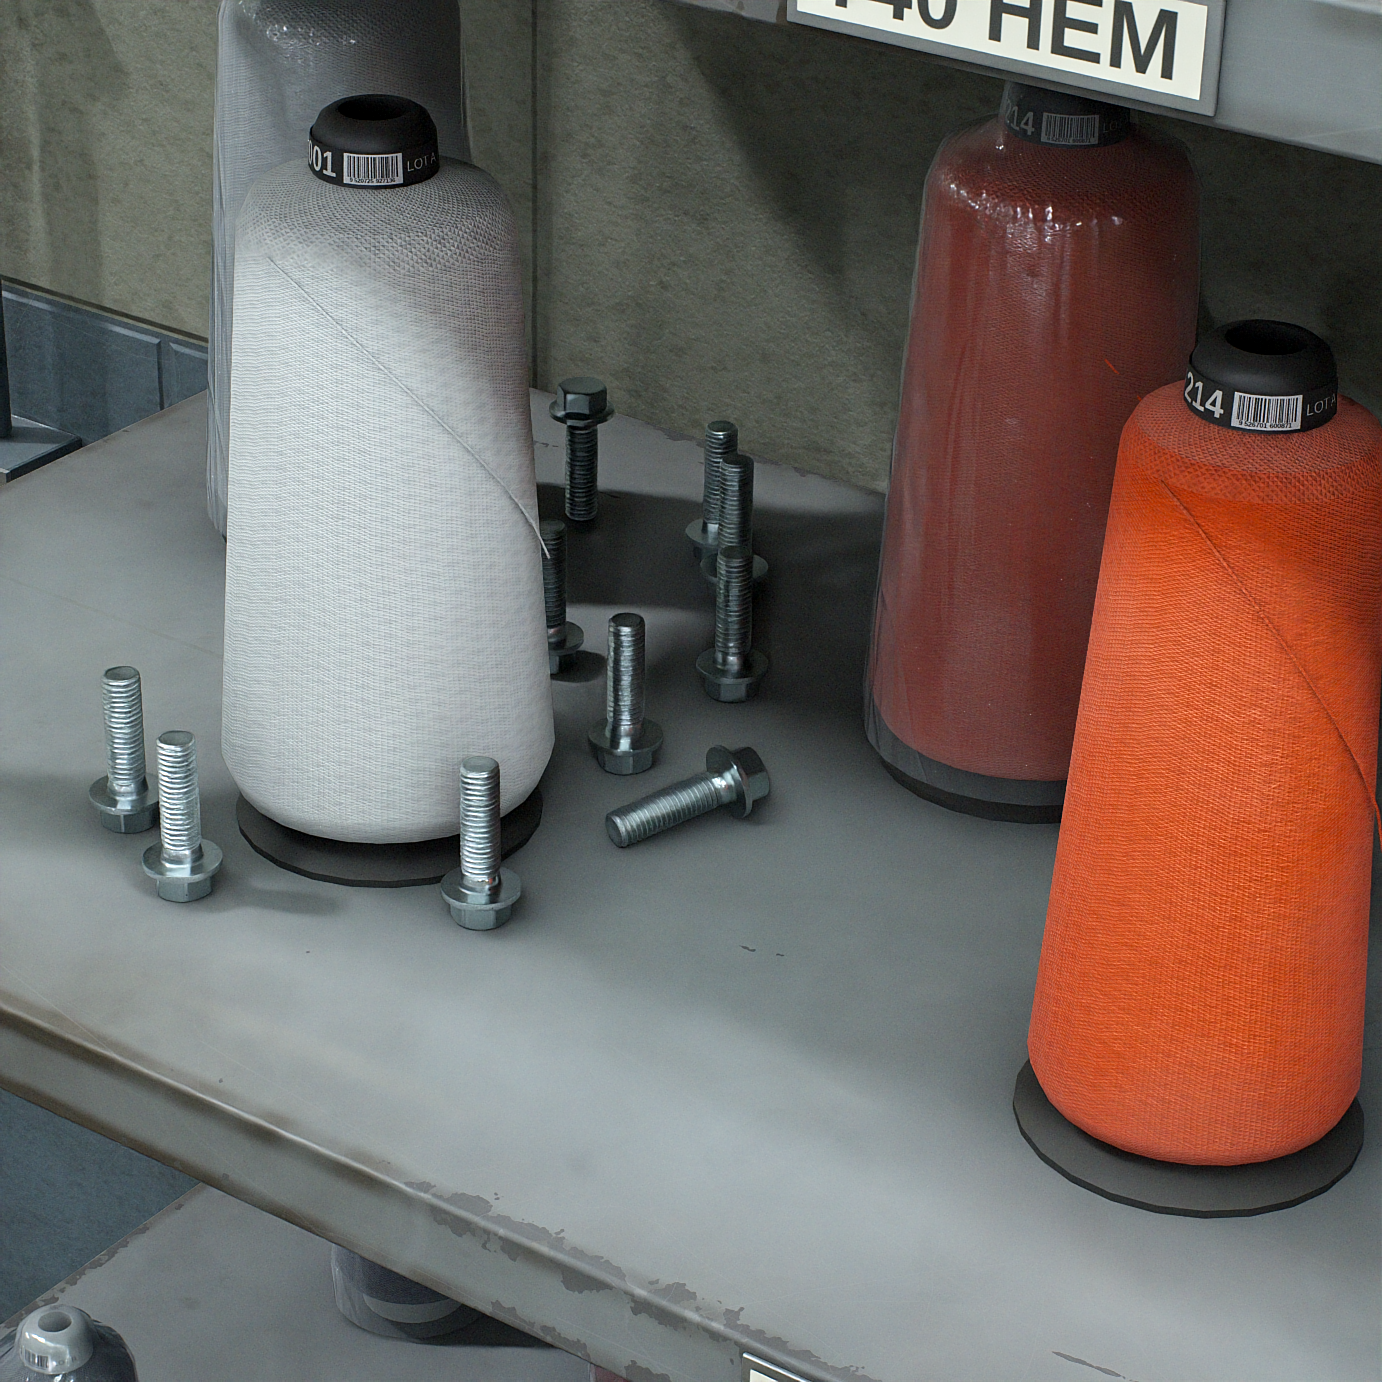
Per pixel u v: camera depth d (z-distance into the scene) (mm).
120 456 1329
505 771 1057
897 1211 923
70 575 1240
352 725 1033
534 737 1066
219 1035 989
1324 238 1198
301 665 1030
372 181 986
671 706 1164
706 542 1248
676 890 1062
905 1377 863
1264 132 667
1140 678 875
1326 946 901
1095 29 677
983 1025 1001
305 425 998
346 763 1038
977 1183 934
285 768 1047
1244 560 850
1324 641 862
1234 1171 930
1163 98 674
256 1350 1435
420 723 1034
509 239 1002
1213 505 847
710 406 1379
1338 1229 919
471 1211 919
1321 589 855
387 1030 993
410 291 981
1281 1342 878
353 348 986
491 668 1040
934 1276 899
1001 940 1040
